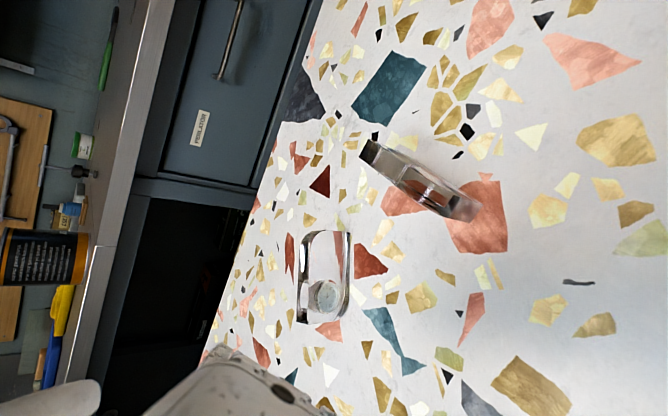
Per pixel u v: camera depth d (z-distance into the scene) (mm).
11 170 941
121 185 593
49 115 940
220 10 616
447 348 281
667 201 193
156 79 560
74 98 967
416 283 313
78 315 656
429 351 293
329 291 358
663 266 191
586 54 234
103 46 957
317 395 393
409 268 321
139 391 1514
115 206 601
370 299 352
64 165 1017
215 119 691
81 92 970
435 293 296
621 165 211
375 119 383
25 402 76
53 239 627
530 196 249
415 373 301
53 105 946
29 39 866
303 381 416
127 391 1477
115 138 595
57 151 993
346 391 360
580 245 222
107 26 945
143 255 1271
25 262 589
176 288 1411
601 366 206
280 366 457
